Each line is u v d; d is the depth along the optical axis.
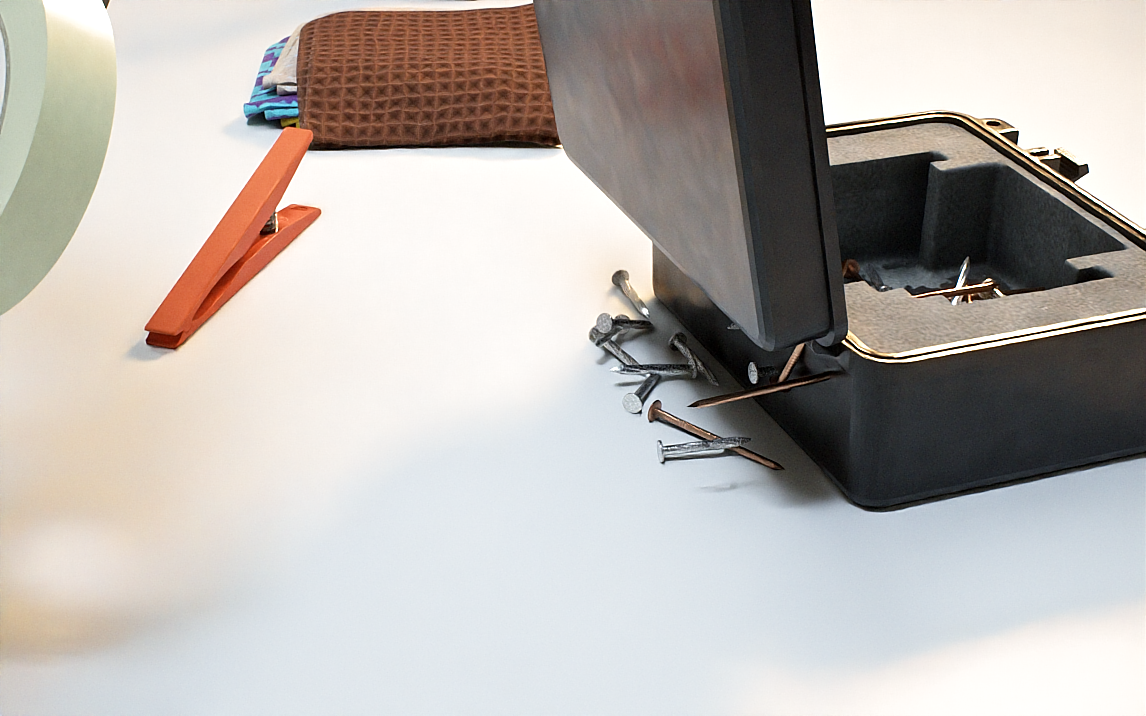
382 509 0.780
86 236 0.990
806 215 0.709
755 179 0.696
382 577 0.740
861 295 0.804
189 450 0.815
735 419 0.847
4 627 0.708
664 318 0.927
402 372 0.876
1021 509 0.791
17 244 0.589
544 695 0.682
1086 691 0.690
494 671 0.692
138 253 0.974
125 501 0.781
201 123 1.121
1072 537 0.774
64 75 0.586
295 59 1.155
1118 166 1.096
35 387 0.858
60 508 0.776
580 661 0.699
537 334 0.910
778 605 0.730
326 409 0.847
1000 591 0.741
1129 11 1.327
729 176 0.707
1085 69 1.229
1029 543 0.770
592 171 0.861
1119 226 0.862
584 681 0.689
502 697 0.680
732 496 0.794
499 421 0.841
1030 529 0.778
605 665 0.697
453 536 0.765
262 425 0.834
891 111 1.160
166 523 0.768
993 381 0.775
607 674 0.692
